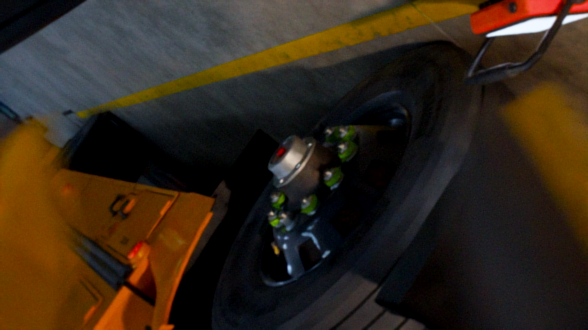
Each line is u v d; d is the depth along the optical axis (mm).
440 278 1481
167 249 2912
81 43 5751
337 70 3214
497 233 86
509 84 2462
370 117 2562
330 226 2170
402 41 2654
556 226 74
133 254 3036
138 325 2929
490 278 90
